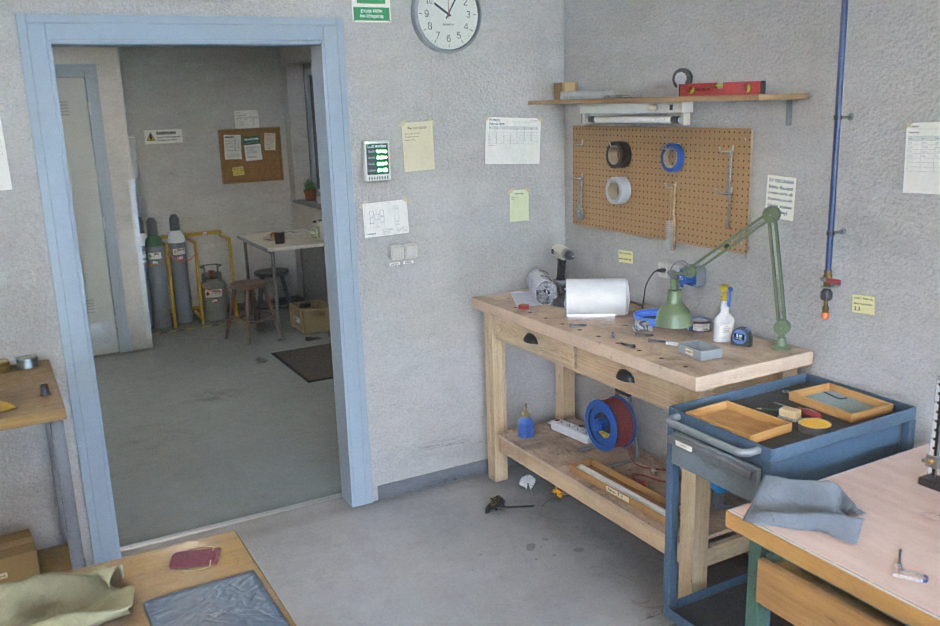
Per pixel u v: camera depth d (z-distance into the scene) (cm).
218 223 781.3
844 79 283.5
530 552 359.2
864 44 275.4
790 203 309.6
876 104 274.8
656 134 362.0
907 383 279.2
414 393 409.7
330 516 396.2
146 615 160.0
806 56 295.1
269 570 351.5
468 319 416.1
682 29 343.7
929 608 178.6
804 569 211.3
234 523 392.3
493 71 397.4
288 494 420.1
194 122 755.0
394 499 411.3
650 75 363.5
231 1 337.4
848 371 298.3
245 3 340.0
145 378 609.6
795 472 249.2
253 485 431.3
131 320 676.5
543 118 414.8
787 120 305.3
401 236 391.1
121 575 172.8
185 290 758.3
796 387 297.5
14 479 332.7
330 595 332.2
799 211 306.8
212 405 549.7
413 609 321.3
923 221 266.5
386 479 411.3
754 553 224.7
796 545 205.4
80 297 330.6
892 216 275.5
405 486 416.1
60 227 322.6
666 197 362.2
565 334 347.0
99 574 167.3
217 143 767.6
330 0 355.7
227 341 699.8
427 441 418.2
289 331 724.8
